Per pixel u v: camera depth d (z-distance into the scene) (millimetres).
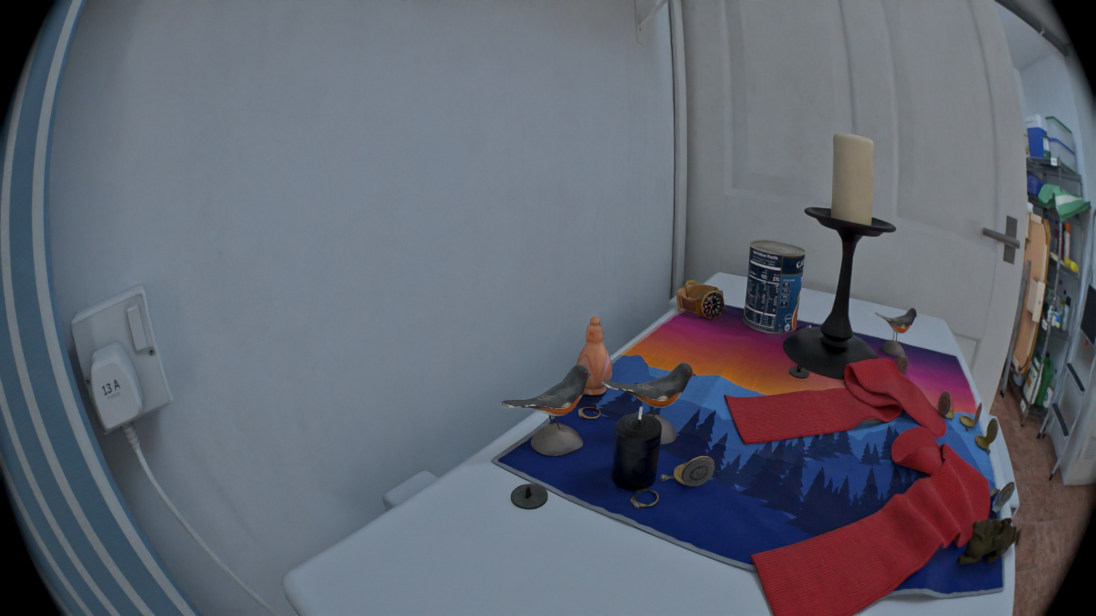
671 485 330
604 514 305
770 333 596
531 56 539
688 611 216
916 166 653
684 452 368
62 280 139
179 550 239
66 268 143
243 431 315
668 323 645
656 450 321
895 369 431
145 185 208
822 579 208
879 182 725
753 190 935
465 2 430
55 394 99
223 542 287
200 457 275
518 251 593
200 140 243
